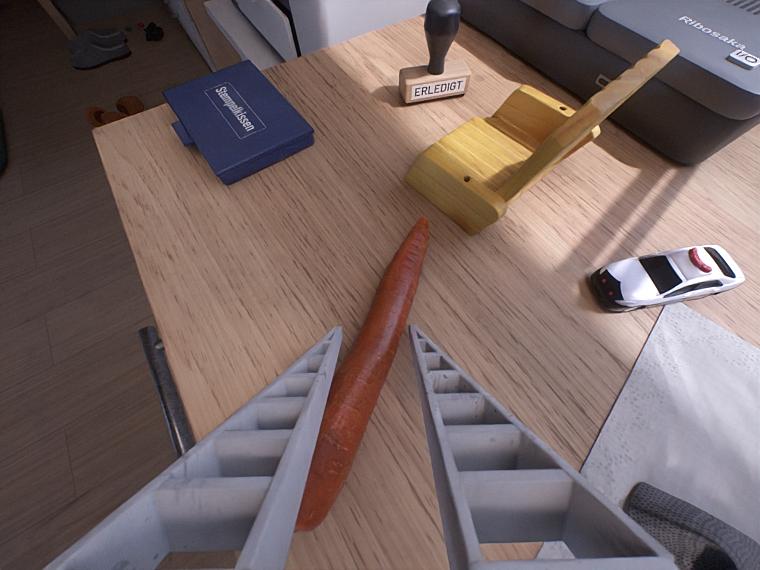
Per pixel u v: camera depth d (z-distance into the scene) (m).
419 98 0.254
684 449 0.146
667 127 0.218
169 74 1.518
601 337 0.171
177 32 1.688
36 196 1.175
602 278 0.174
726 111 0.191
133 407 0.844
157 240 0.200
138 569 0.064
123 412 0.838
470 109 0.257
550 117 0.211
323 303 0.180
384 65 0.285
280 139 0.221
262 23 0.465
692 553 0.123
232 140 0.220
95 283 1.011
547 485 0.067
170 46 1.628
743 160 0.231
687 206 0.212
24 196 1.176
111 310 0.969
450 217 0.205
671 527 0.123
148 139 0.242
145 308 0.972
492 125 0.238
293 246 0.198
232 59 1.370
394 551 0.130
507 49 0.296
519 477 0.068
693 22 0.211
